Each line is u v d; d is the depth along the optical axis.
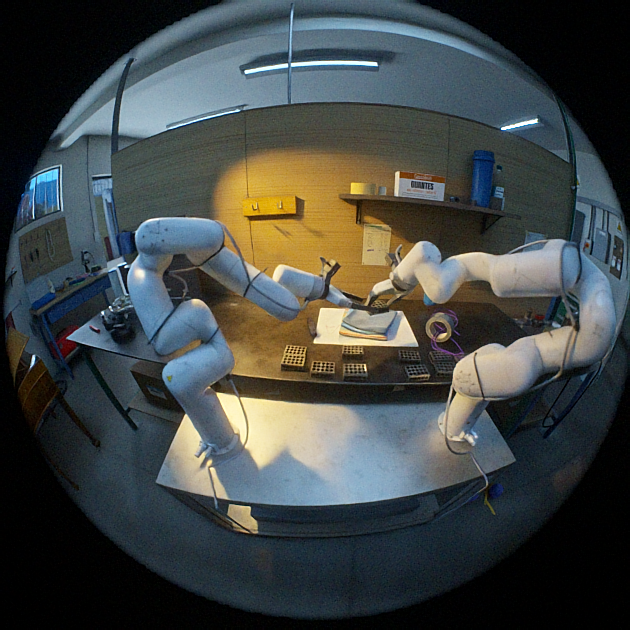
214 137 0.911
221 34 0.721
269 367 0.740
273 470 0.491
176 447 0.514
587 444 0.716
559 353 0.273
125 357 1.910
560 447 0.875
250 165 0.976
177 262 1.075
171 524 0.699
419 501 0.795
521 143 0.750
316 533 0.704
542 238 0.961
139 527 0.597
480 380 0.384
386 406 0.682
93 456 0.887
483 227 0.994
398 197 0.836
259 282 0.522
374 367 0.738
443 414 0.619
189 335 0.443
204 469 0.470
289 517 0.702
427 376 0.661
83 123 0.912
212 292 1.317
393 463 0.502
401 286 0.581
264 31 0.737
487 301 1.185
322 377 0.699
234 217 1.101
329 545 0.723
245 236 1.145
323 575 0.571
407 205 1.006
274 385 1.468
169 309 0.425
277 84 1.718
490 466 0.435
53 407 1.052
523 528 0.486
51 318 1.250
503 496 0.769
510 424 0.811
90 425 1.104
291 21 0.607
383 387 1.440
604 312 0.168
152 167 0.980
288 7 0.560
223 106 2.087
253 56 1.149
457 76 1.191
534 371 0.291
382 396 0.722
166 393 1.158
